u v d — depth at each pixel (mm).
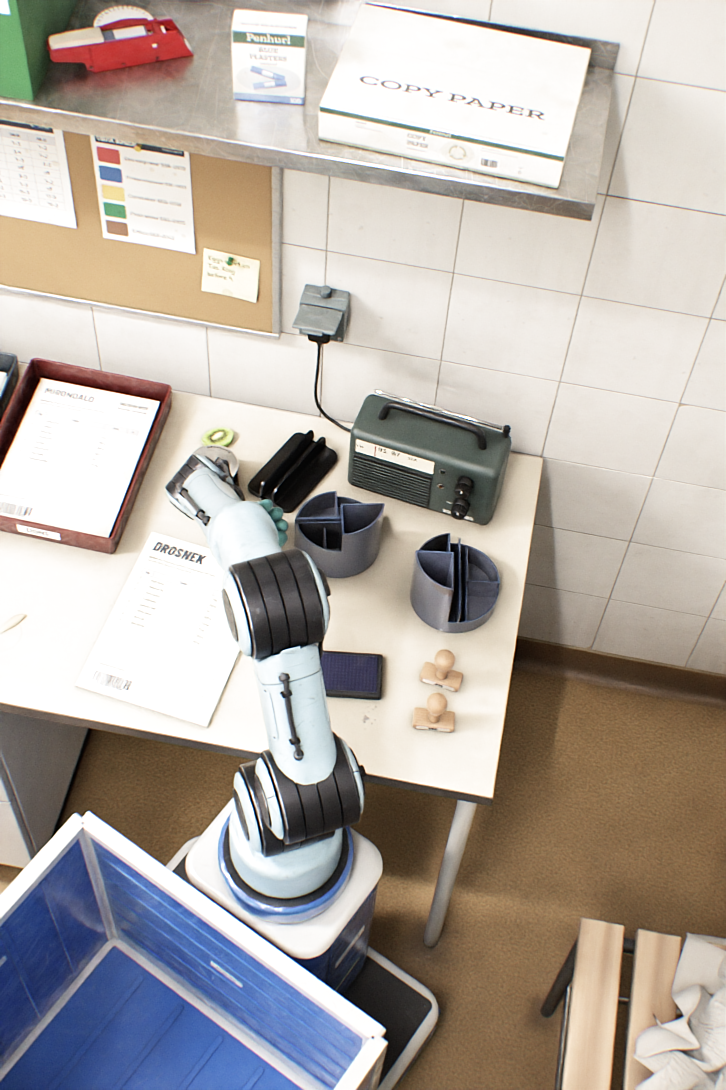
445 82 1717
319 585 1575
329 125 1699
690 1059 2129
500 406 2414
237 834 1988
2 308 2441
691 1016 2183
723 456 2414
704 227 2022
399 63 1732
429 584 2136
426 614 2202
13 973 2155
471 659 2193
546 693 3026
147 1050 2363
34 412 2390
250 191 2101
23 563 2241
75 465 2333
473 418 2247
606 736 2977
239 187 2098
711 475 2460
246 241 2185
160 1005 2408
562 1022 2482
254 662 1631
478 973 2678
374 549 2248
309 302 2230
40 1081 2328
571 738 2969
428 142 1685
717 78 1823
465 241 2126
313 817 1659
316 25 1846
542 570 2785
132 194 2146
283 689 1600
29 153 2117
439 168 1705
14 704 2103
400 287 2228
